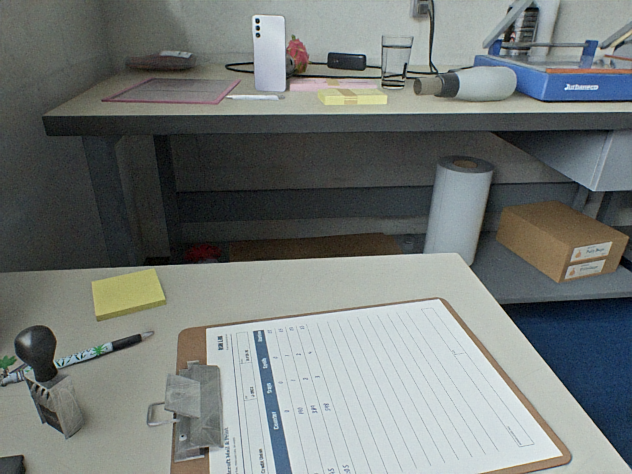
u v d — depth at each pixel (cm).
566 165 119.2
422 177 184.9
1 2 86.7
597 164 108.5
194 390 39.6
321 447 36.4
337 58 144.5
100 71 140.7
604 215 191.2
